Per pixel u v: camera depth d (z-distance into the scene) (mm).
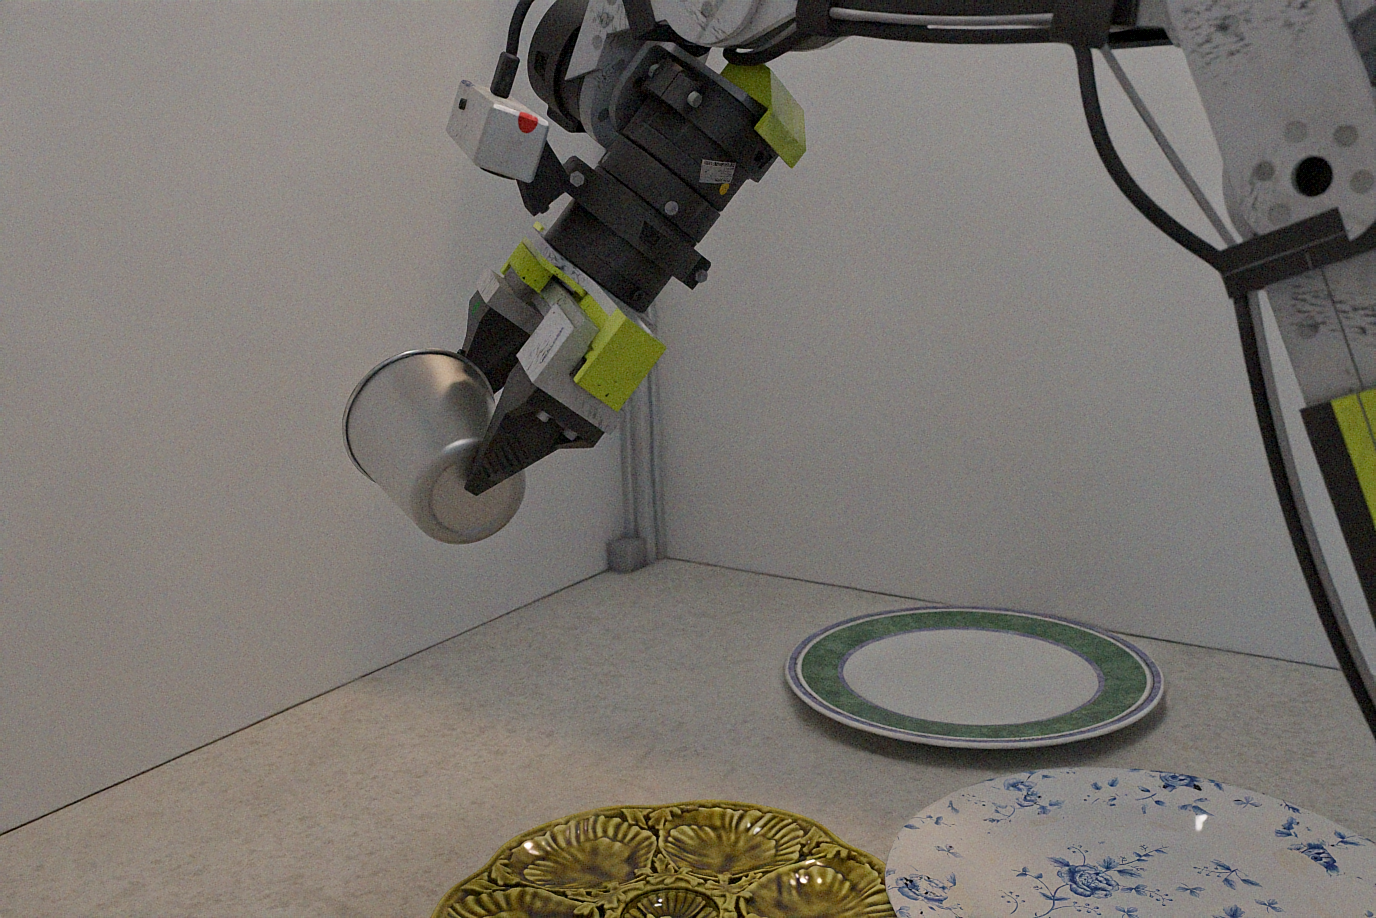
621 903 680
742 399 1243
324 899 730
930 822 740
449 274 1087
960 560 1149
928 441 1143
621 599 1212
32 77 788
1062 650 1014
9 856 790
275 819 823
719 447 1269
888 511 1179
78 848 796
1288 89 391
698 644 1092
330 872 758
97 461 846
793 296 1189
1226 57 401
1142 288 1014
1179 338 1006
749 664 1045
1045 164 1037
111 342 846
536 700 990
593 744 912
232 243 913
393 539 1064
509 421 548
